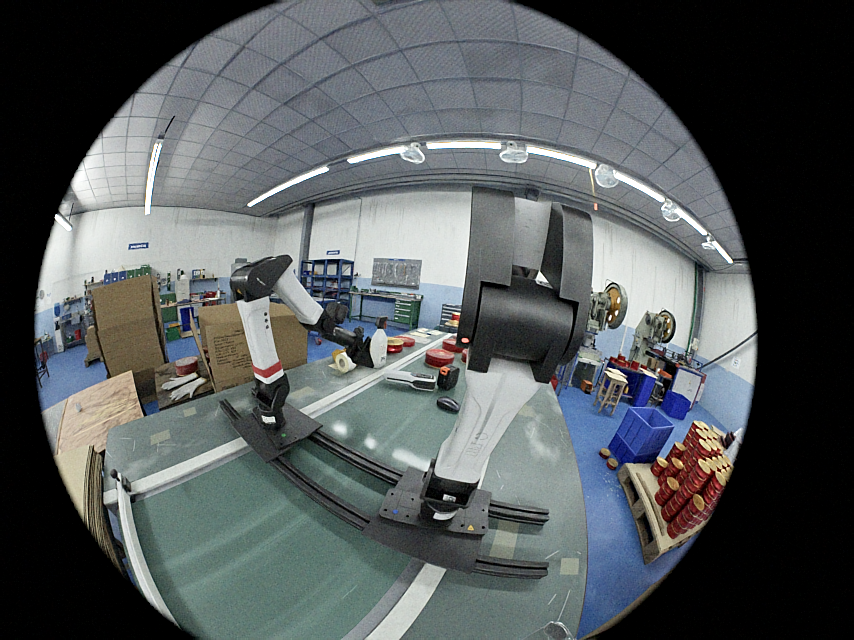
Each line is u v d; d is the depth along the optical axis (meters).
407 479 0.373
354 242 5.823
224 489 0.265
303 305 0.487
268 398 0.462
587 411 1.878
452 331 4.675
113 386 0.370
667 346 2.262
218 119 0.988
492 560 0.181
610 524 0.439
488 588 0.139
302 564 0.177
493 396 0.150
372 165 3.442
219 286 5.684
